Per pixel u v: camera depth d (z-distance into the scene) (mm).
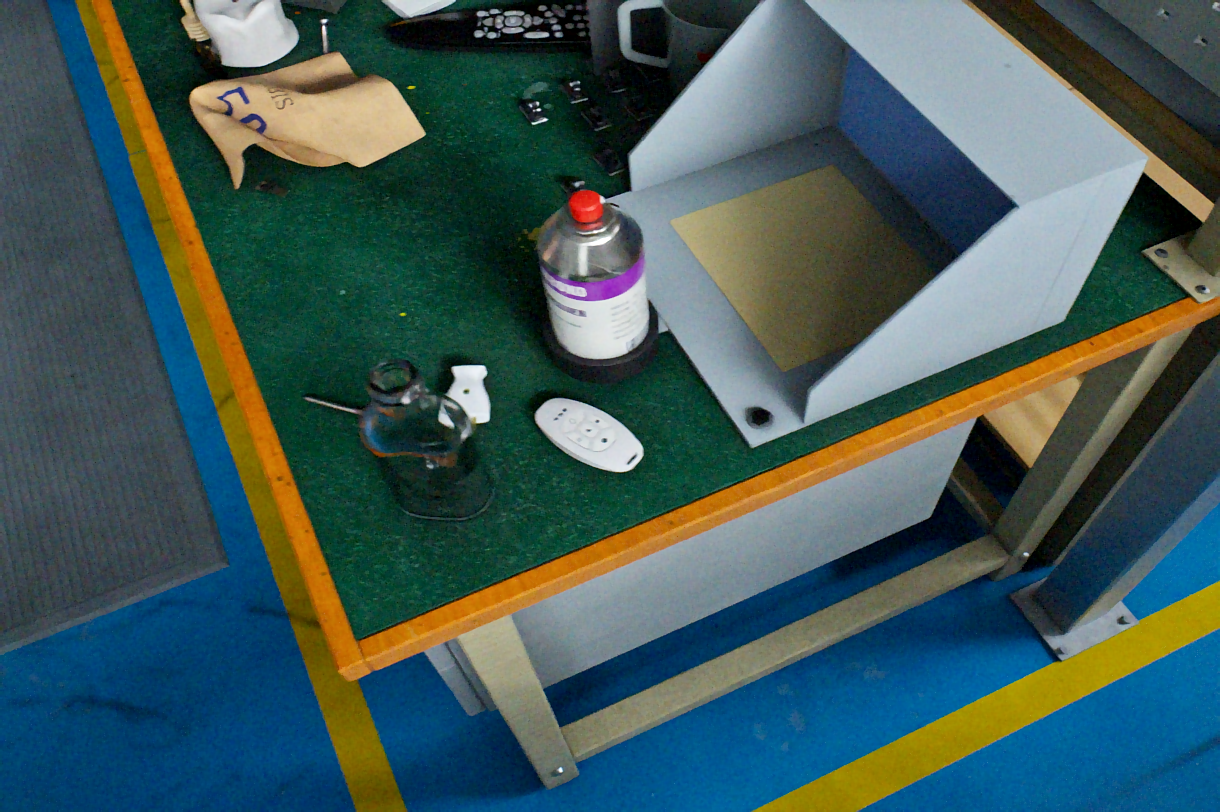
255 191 999
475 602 749
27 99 2166
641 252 768
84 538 1569
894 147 928
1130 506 1174
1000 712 1384
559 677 1162
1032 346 867
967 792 1327
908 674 1417
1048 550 1468
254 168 1017
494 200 983
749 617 1471
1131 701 1388
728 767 1353
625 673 1429
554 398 839
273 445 832
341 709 1411
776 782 1341
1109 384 1048
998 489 1577
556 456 818
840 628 1343
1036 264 772
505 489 802
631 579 1018
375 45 1123
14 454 1660
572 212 735
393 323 900
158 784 1361
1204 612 1456
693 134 948
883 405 837
